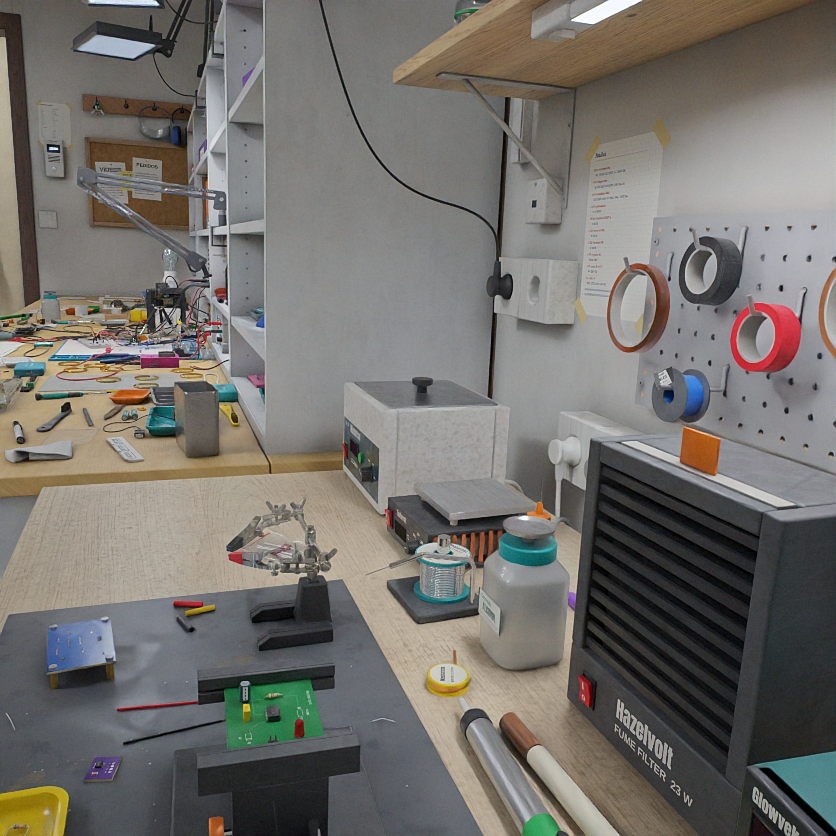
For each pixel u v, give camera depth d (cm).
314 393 116.9
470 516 77.2
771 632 37.3
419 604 67.8
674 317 78.2
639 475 46.0
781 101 66.8
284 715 41.9
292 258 111.4
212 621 64.3
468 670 58.9
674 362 78.4
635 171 87.1
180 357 204.1
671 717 44.6
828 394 60.5
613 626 49.7
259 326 146.7
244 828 37.7
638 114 86.4
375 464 91.9
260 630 63.1
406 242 116.5
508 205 118.9
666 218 78.9
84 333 248.6
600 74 90.9
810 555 37.1
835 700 40.2
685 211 79.3
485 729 48.6
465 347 123.5
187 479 103.0
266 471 112.0
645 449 48.1
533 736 49.0
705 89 75.9
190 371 184.7
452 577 68.3
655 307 74.4
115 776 45.3
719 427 72.4
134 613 65.1
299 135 108.0
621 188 89.8
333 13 106.0
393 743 49.4
